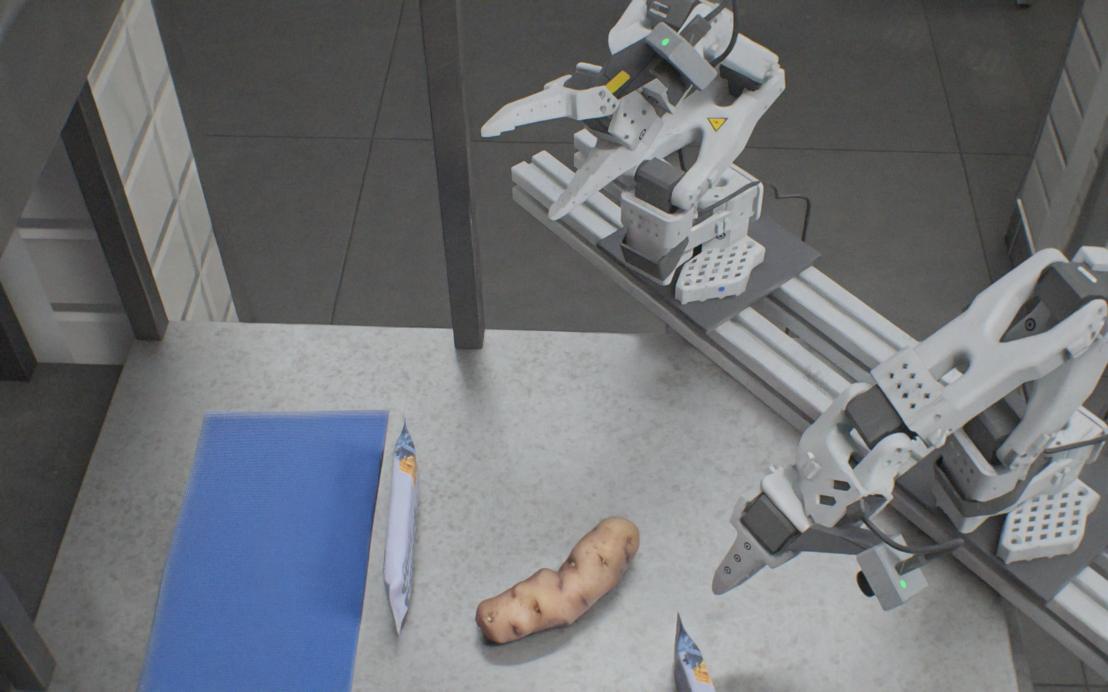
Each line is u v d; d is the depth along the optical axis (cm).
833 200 257.3
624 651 91.7
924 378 76.2
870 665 90.8
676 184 98.3
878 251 247.6
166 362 110.1
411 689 89.9
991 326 76.5
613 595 94.8
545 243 249.7
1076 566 90.6
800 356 104.6
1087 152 207.8
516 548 97.5
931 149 267.6
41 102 24.2
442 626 93.2
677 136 101.0
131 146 111.2
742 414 105.9
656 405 106.6
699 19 80.3
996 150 267.3
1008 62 287.6
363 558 96.8
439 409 106.5
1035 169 233.8
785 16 299.6
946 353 77.2
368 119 275.3
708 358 109.9
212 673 90.4
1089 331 73.9
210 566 96.2
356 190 260.3
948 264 245.2
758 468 102.3
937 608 93.8
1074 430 89.5
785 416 105.0
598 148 89.5
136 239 104.5
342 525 98.7
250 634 92.5
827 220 253.5
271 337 111.9
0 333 112.9
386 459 103.1
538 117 84.8
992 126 272.6
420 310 238.2
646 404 106.7
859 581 76.6
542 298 239.9
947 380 102.9
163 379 108.8
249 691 89.4
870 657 91.2
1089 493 92.6
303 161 266.4
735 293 108.0
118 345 117.2
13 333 114.2
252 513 99.4
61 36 25.0
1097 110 203.7
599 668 90.9
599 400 107.0
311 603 94.2
